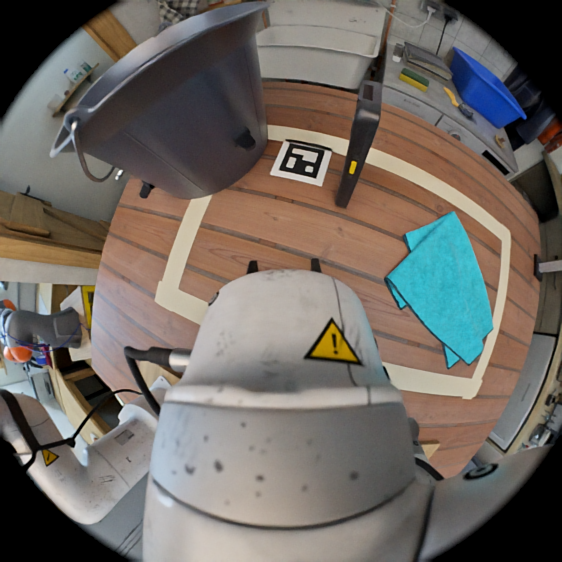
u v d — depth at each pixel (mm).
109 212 1267
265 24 350
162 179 194
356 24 254
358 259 243
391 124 244
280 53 379
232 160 218
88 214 1042
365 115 88
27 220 247
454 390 204
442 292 216
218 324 58
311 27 341
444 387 208
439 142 229
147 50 94
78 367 1127
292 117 269
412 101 307
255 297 61
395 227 238
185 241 278
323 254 250
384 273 237
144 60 109
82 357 571
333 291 65
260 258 260
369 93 85
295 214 258
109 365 295
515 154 334
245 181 271
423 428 206
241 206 269
